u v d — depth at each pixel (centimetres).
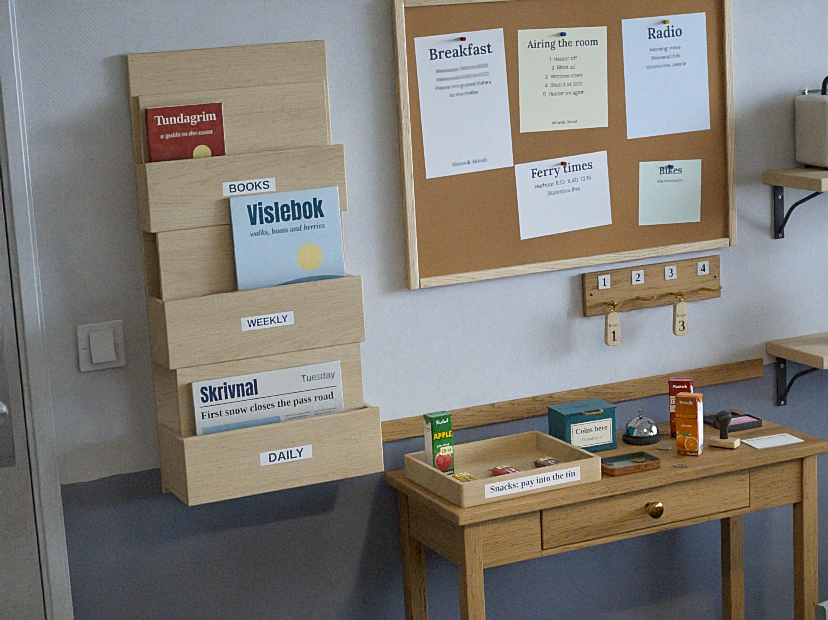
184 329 308.9
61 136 306.7
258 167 315.1
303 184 319.3
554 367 355.9
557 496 319.3
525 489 319.6
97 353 313.6
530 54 341.4
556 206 348.9
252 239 315.5
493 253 344.7
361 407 325.6
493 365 349.9
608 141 351.8
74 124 307.3
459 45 334.8
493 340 349.0
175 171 308.8
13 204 303.2
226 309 311.6
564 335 355.7
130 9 308.4
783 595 389.8
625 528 329.1
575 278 354.8
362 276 335.0
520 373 352.8
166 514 325.6
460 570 317.6
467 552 315.1
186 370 310.2
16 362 308.2
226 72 316.2
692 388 352.0
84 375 315.0
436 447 331.3
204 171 311.0
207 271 314.1
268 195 316.0
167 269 310.9
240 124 317.5
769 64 366.8
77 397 315.0
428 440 332.1
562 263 350.7
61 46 304.3
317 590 341.0
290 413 318.0
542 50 342.4
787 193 373.7
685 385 350.2
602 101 349.8
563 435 343.6
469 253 342.5
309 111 322.7
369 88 329.7
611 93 350.4
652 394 365.7
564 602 365.6
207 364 311.9
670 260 363.7
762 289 374.7
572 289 354.9
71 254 310.6
